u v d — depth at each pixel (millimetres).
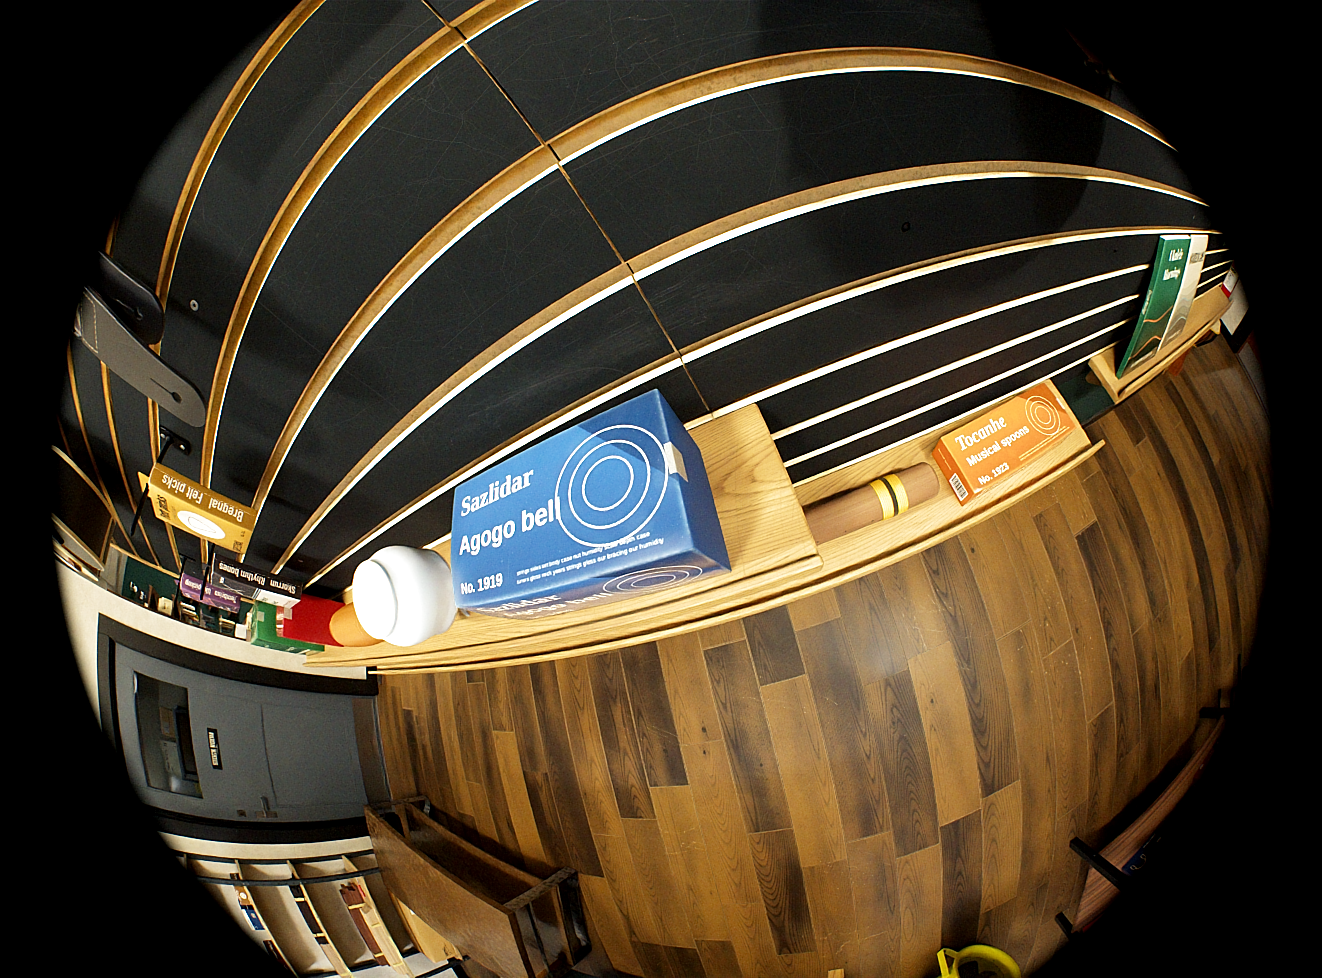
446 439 246
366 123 61
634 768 1039
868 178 135
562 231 139
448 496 316
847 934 440
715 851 803
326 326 131
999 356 284
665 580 226
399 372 180
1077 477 725
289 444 201
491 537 234
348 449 218
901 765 719
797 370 267
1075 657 548
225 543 162
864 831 660
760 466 269
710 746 985
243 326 103
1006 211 125
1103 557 589
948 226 148
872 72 68
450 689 1496
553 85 75
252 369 121
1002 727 608
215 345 89
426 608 246
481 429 248
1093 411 637
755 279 186
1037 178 90
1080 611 592
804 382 282
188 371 84
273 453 186
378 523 325
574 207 130
